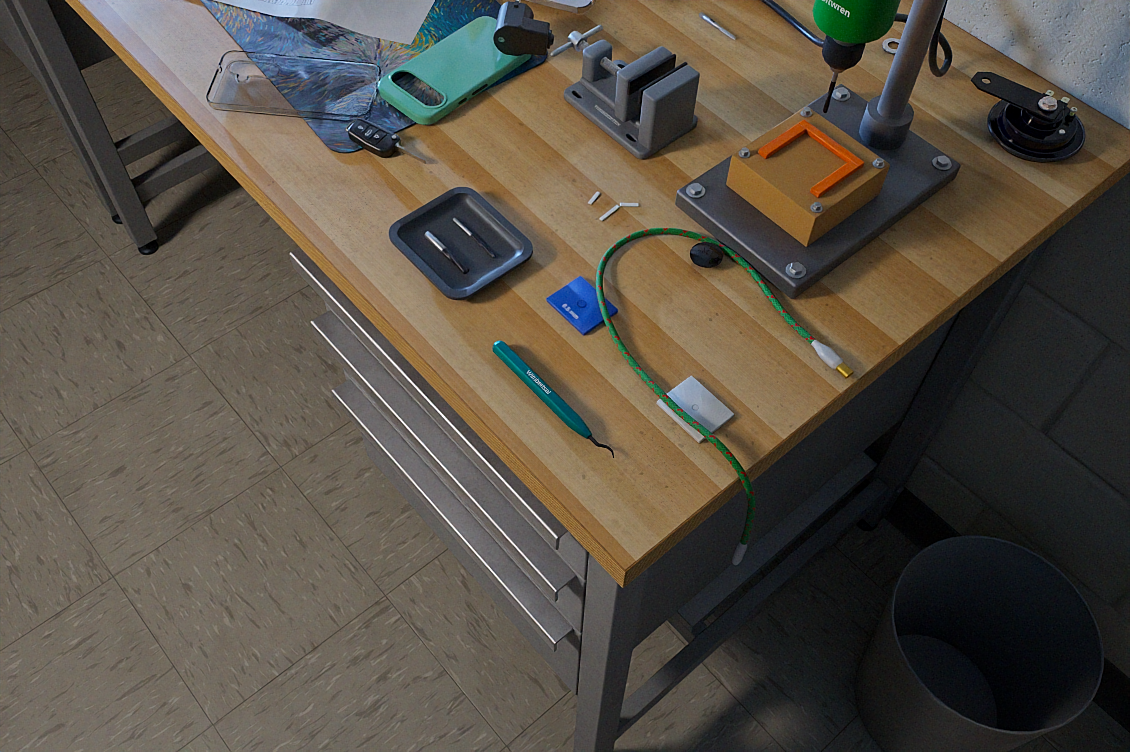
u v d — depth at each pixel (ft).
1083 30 3.416
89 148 5.980
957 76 3.610
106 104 7.520
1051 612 4.722
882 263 3.138
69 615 5.417
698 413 2.815
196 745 5.068
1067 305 4.065
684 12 3.778
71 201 6.999
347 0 3.681
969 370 4.517
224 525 5.711
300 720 5.140
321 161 3.329
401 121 3.427
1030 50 3.597
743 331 2.987
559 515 2.723
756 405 2.848
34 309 6.498
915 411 4.834
